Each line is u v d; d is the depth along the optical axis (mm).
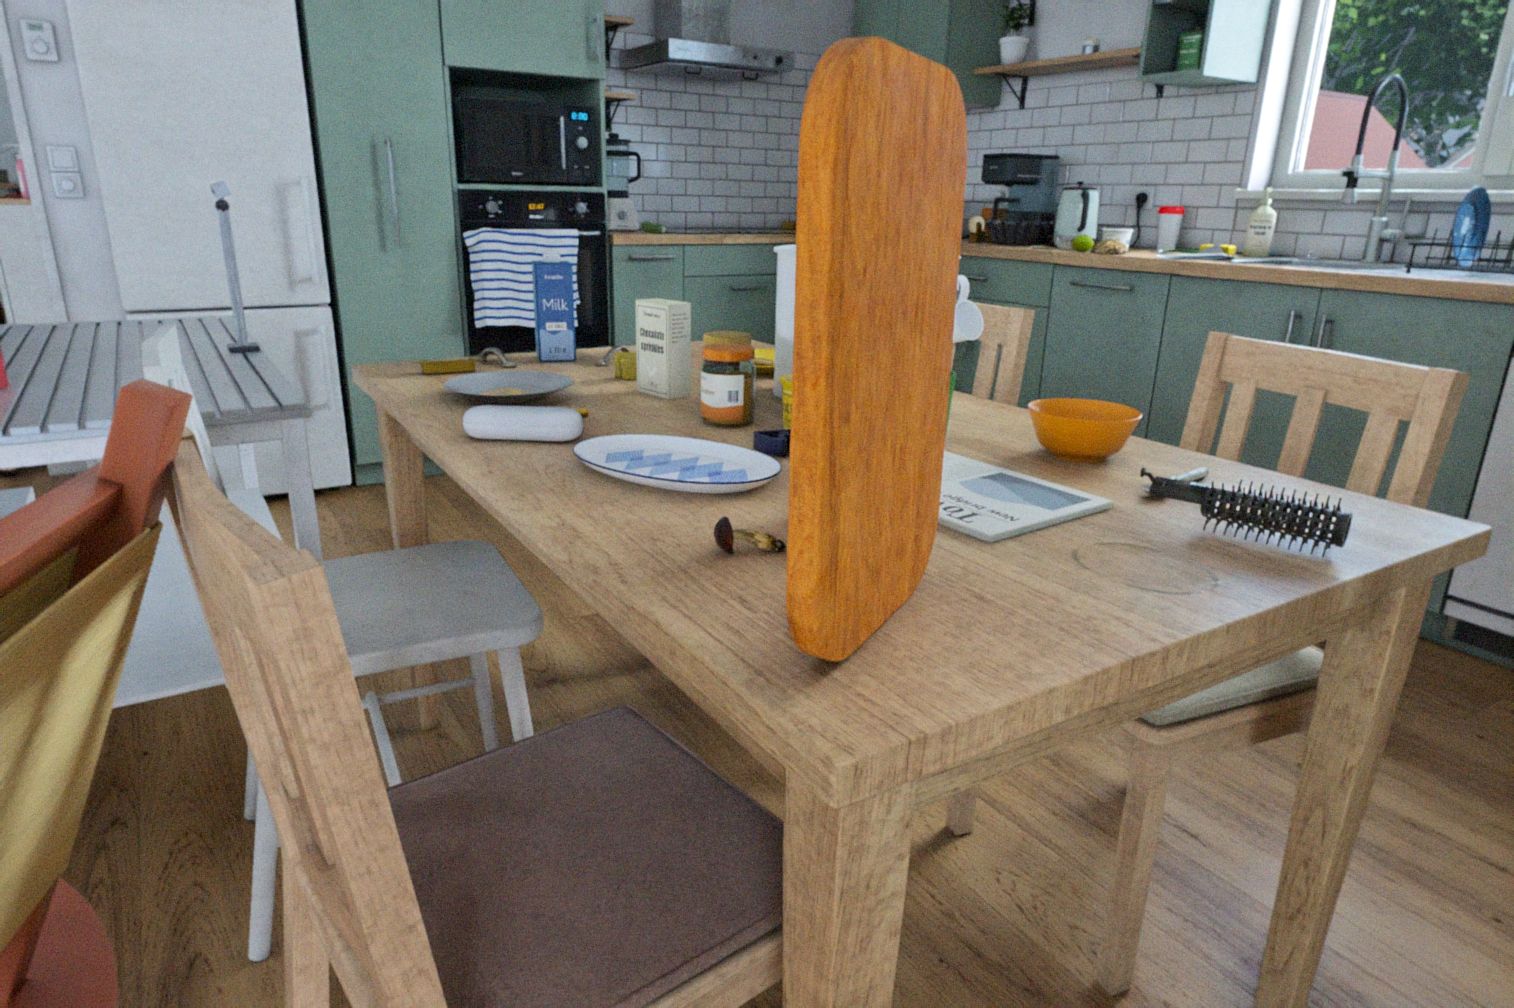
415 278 3359
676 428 1319
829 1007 656
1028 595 784
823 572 598
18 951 786
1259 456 2691
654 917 834
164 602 1961
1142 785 1230
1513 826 1713
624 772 1036
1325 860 1099
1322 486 1112
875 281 597
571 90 3764
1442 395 1236
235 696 850
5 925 697
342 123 3104
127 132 2776
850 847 615
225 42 2841
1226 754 1919
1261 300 2619
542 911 835
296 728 542
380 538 2998
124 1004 1276
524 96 3944
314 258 3076
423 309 3403
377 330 3339
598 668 2208
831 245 532
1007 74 3839
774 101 4577
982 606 760
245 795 1641
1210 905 1502
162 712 1983
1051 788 1794
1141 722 1213
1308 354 1422
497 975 766
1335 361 1384
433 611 1421
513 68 3339
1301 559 878
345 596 1466
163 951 1366
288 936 960
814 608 599
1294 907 1143
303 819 806
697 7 3991
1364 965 1390
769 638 697
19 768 612
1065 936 1432
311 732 532
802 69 4612
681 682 832
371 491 3461
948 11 3773
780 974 892
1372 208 2890
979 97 3976
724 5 4052
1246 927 1458
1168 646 701
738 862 904
